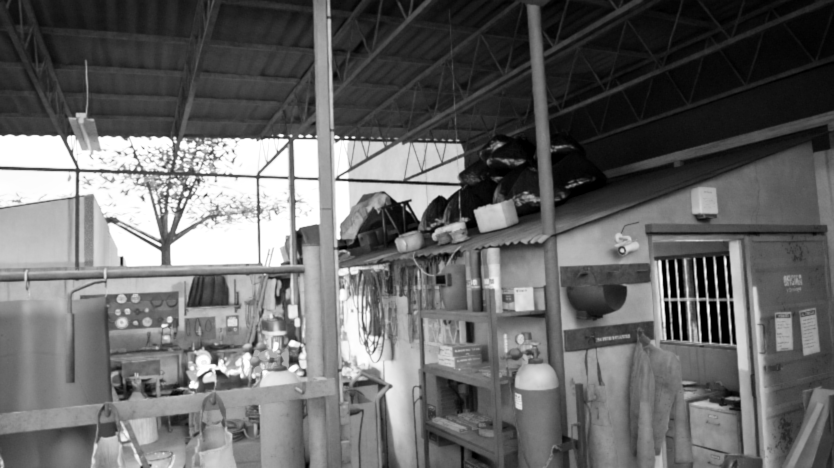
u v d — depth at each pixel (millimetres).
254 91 8393
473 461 3816
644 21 6939
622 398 3362
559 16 6641
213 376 5970
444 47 7274
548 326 3108
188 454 3736
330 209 2585
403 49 7307
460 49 7078
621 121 8755
